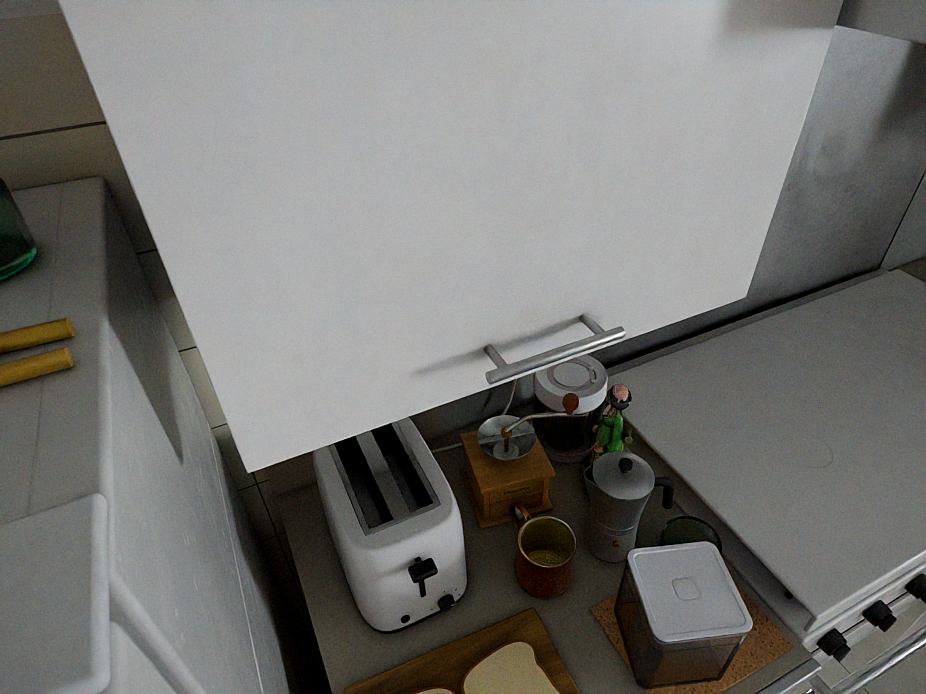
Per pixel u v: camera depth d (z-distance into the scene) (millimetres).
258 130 375
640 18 448
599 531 892
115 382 401
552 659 798
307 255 439
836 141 1148
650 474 841
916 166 1319
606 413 921
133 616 300
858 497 943
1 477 323
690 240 619
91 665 234
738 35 496
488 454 916
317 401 523
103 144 630
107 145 632
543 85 444
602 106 478
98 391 375
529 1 404
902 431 1046
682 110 516
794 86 558
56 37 564
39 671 233
